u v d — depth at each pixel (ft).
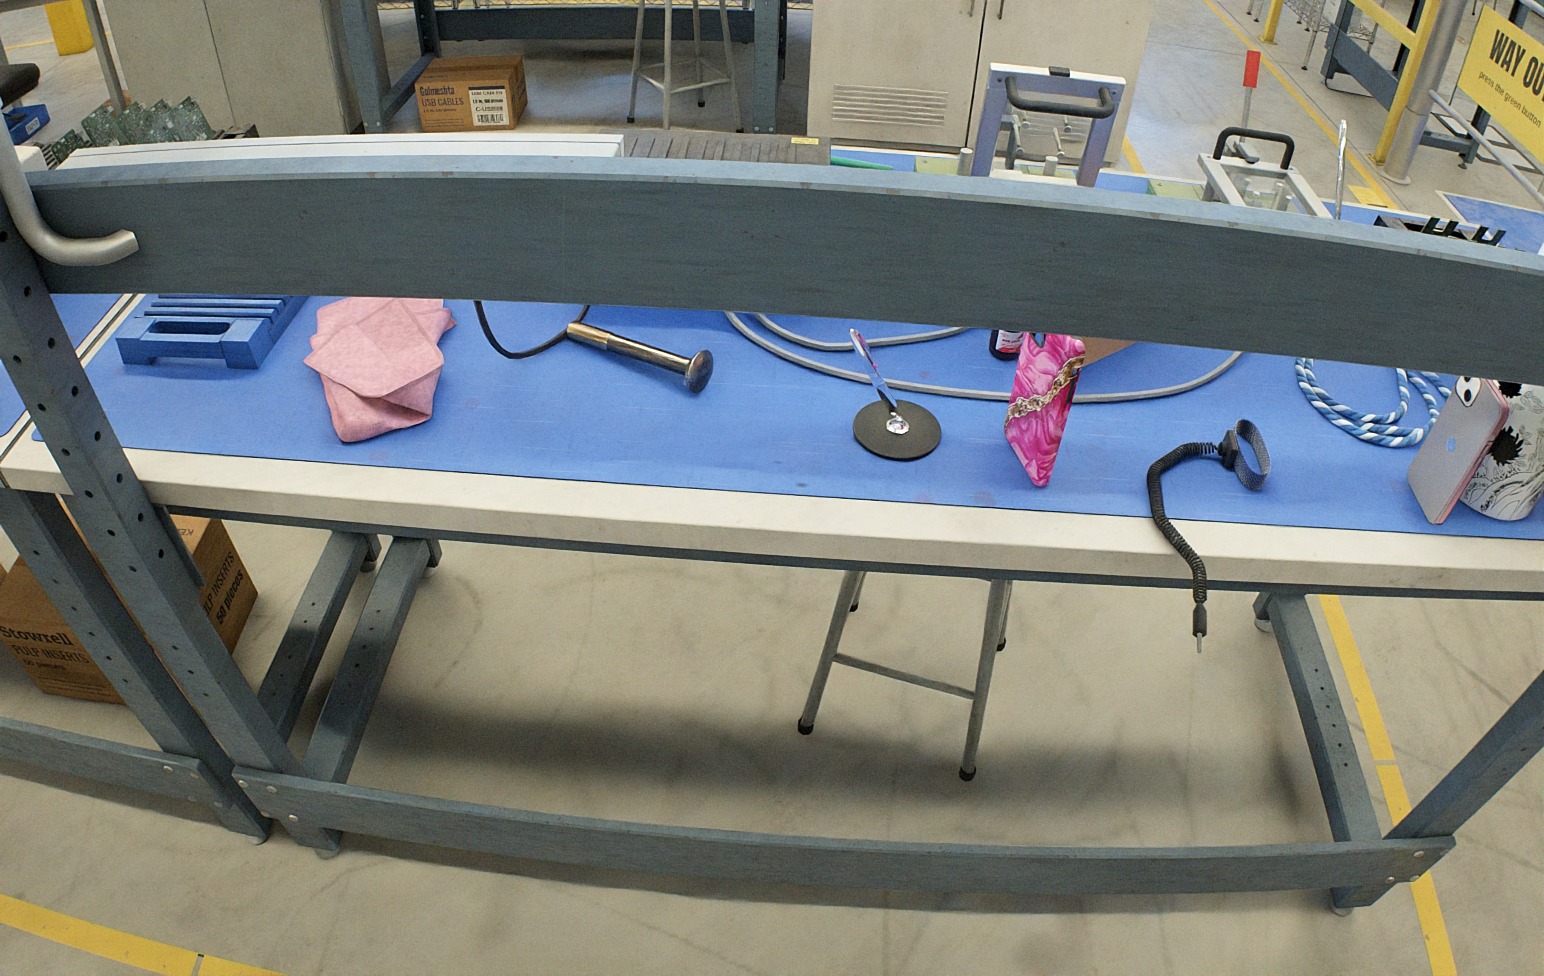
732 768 5.387
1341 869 4.077
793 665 5.905
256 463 2.770
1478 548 2.606
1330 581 2.627
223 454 2.789
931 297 2.097
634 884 4.867
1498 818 4.992
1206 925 4.668
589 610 6.170
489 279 2.143
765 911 4.779
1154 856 3.987
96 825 4.844
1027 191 1.949
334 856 4.872
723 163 1.996
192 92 10.383
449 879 4.830
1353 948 4.501
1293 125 12.400
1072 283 2.040
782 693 5.758
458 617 6.093
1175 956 4.554
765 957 4.599
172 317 3.128
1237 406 3.048
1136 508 2.703
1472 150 11.680
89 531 3.071
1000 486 2.757
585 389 3.028
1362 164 11.647
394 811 4.177
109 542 2.693
